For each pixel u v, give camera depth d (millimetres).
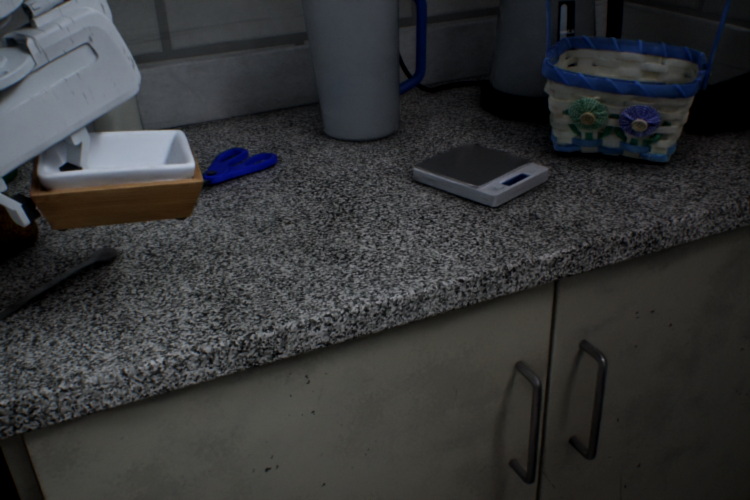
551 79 894
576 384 869
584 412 897
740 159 930
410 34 1213
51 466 628
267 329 640
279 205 860
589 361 861
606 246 765
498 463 870
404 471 810
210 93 1119
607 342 860
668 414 973
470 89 1231
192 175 589
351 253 753
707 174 893
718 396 1004
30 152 530
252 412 692
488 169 881
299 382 700
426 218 817
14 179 960
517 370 817
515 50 1063
